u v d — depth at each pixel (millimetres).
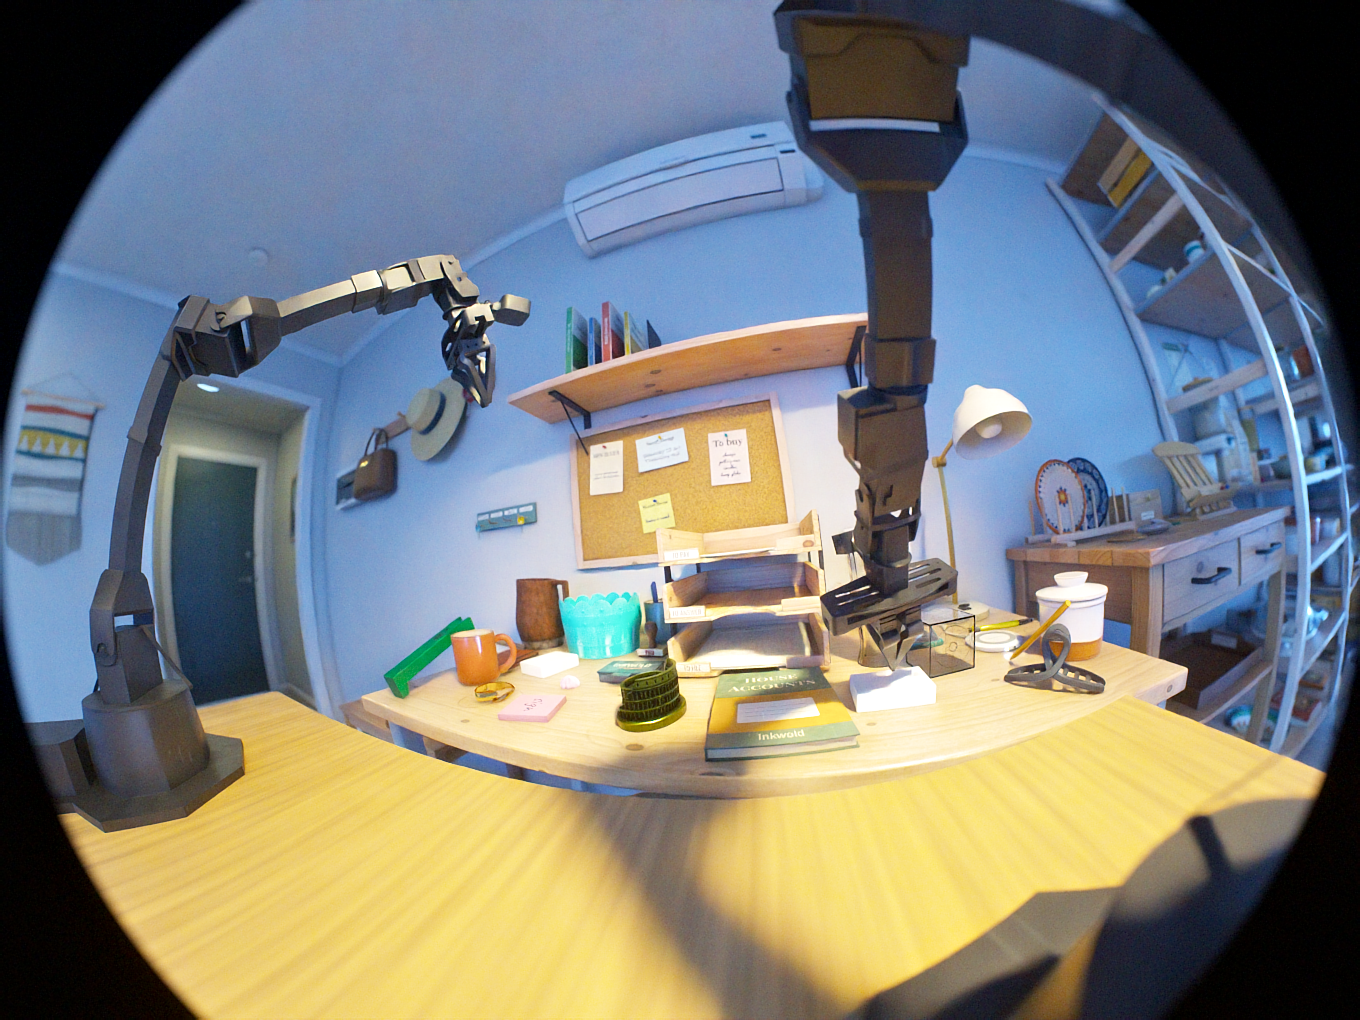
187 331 94
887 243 150
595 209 887
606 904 116
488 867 132
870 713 340
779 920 100
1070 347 633
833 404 848
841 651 579
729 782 273
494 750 344
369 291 268
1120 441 583
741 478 890
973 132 588
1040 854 77
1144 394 534
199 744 98
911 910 84
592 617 710
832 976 64
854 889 107
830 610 323
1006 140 553
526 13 277
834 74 79
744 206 886
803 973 69
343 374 1601
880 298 175
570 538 1032
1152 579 262
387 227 892
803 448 866
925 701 323
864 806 167
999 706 266
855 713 348
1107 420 599
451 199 897
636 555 962
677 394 961
